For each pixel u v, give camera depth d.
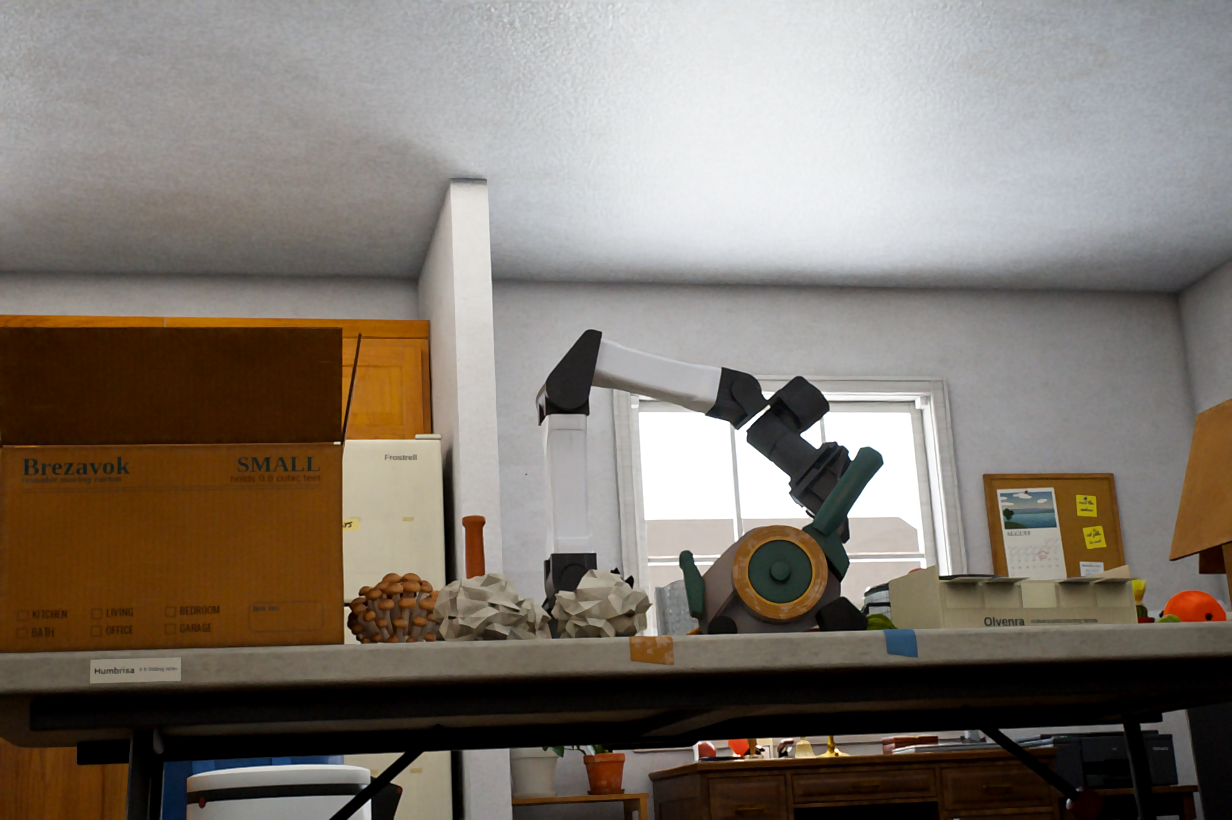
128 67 4.201
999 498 6.047
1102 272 6.155
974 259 5.942
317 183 4.978
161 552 1.799
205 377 1.807
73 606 1.769
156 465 1.821
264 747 2.397
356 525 4.784
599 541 5.724
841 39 4.252
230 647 1.775
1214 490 2.702
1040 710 2.645
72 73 4.217
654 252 5.704
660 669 1.853
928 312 6.200
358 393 5.354
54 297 5.570
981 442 6.105
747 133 4.786
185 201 5.060
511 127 4.665
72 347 1.770
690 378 2.397
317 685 1.780
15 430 1.795
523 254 5.657
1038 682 2.004
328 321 5.384
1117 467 6.189
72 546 1.785
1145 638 1.978
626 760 5.547
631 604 1.925
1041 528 6.049
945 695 1.976
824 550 2.017
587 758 5.346
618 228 5.466
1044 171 5.177
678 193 5.199
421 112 4.541
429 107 4.514
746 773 5.003
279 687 1.773
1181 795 5.396
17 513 1.785
